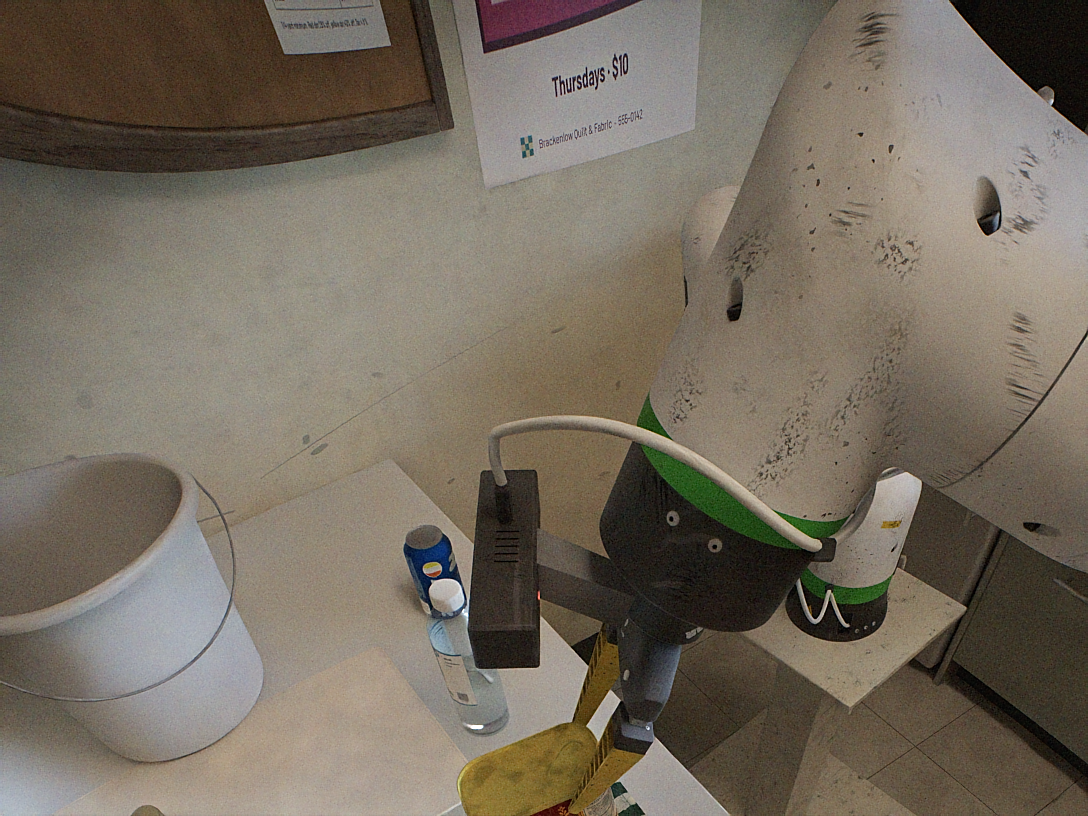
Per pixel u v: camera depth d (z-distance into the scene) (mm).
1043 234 215
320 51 851
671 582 321
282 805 858
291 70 847
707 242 555
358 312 1044
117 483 817
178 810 859
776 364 246
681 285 1330
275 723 925
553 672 965
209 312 933
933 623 1113
